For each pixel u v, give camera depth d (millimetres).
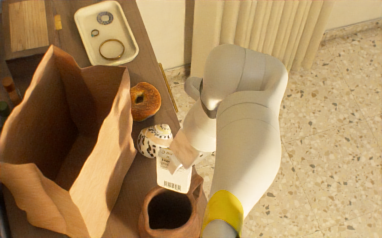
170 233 1023
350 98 2410
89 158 911
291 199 2170
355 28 2543
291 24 2083
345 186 2206
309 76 2455
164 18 2043
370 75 2476
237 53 648
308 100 2394
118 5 1474
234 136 551
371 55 2531
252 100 588
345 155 2274
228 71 639
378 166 2256
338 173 2233
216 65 642
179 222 1206
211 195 507
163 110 1351
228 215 471
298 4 2005
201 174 2205
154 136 1250
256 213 2136
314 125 2336
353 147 2293
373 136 2323
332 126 2338
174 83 2404
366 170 2245
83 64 1406
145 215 1035
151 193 1061
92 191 990
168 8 1999
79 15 1465
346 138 2313
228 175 509
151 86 1357
